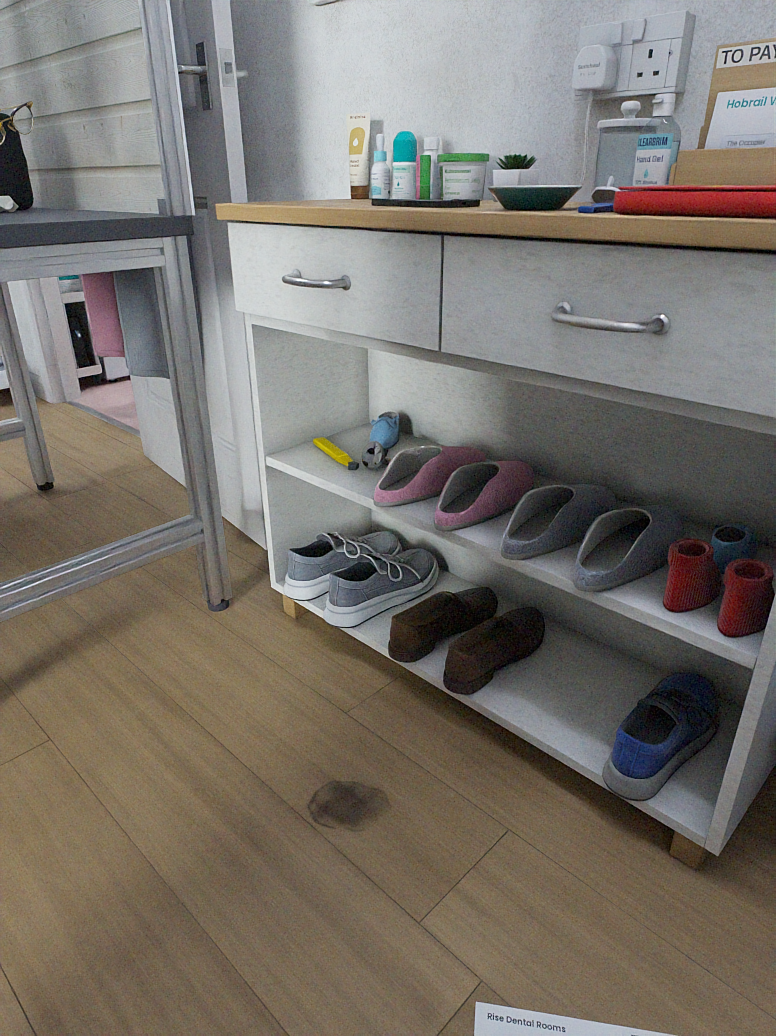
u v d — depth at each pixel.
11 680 1.290
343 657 1.342
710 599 0.847
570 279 0.745
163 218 1.132
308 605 1.380
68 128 1.364
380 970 0.812
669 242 0.651
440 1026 0.758
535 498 1.044
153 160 1.193
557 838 0.971
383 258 0.922
